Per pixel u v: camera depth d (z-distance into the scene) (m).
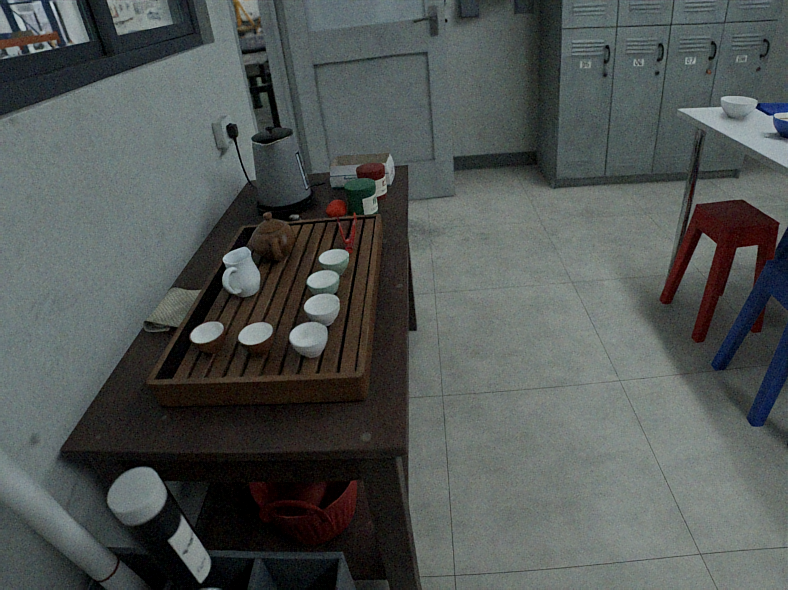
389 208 1.346
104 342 0.887
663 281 2.008
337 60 2.508
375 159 1.553
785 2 2.687
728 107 1.503
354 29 2.431
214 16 1.489
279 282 1.056
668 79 2.530
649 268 2.102
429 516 1.233
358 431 0.699
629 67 2.507
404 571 0.904
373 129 2.729
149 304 1.058
